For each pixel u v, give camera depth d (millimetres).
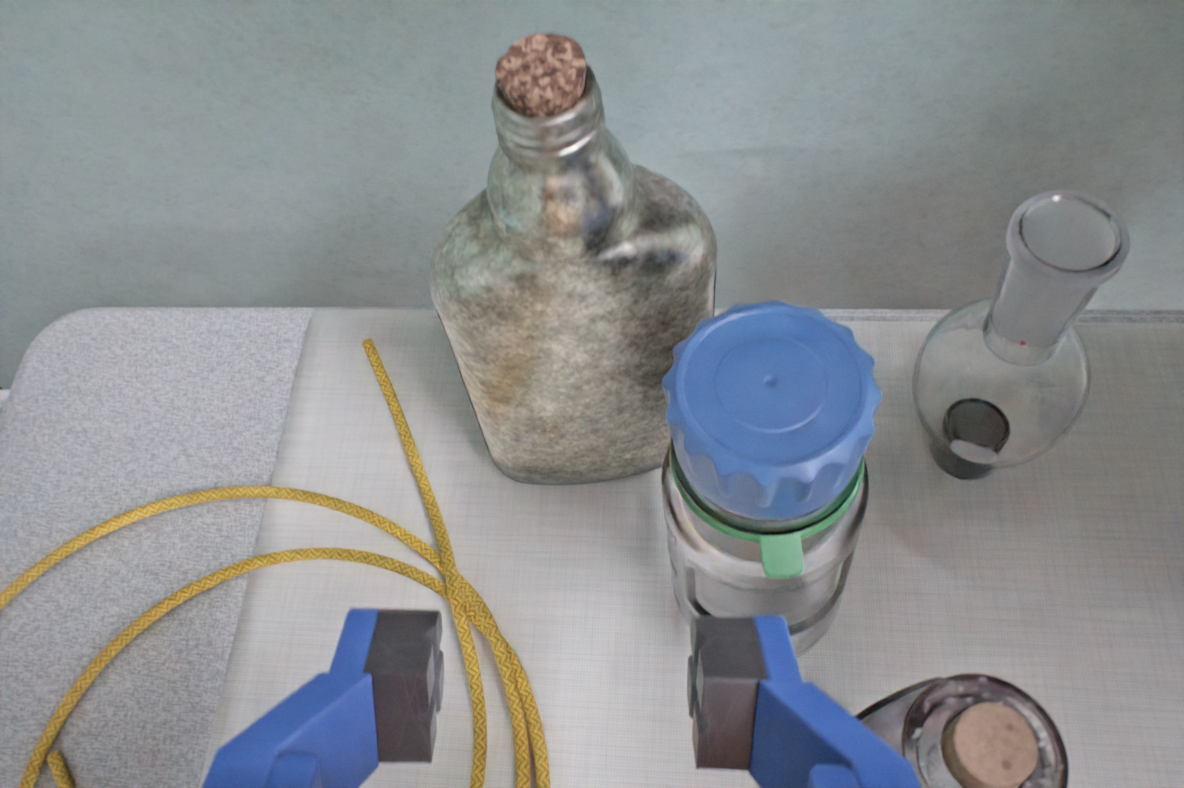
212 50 464
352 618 165
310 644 390
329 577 403
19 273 628
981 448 346
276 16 445
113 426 450
